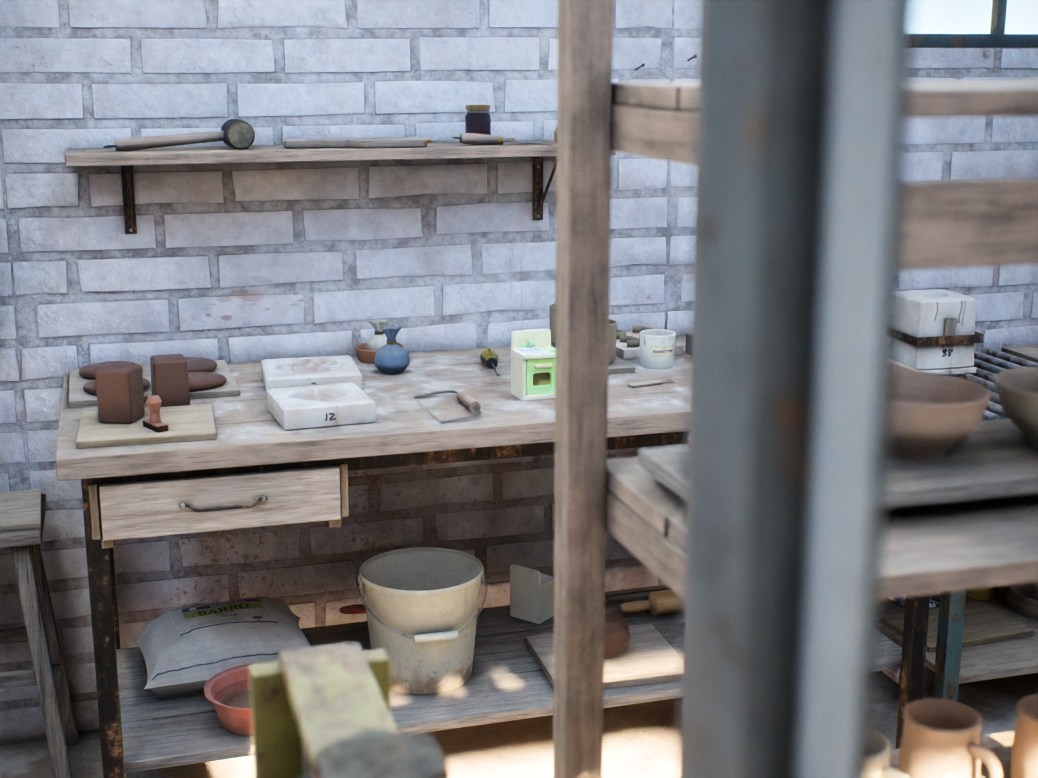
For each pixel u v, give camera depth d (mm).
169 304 3070
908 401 1453
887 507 1282
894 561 1201
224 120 3016
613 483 1454
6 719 3167
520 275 3281
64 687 3124
